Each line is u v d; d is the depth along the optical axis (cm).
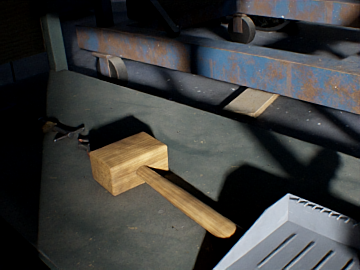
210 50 138.7
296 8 205.4
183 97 178.2
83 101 119.5
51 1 138.4
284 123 149.9
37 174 86.2
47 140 99.6
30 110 117.0
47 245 66.5
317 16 199.2
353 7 185.4
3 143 100.1
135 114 108.7
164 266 60.8
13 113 116.1
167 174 82.5
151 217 71.1
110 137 98.4
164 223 69.4
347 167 79.4
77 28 187.8
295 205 65.0
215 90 182.3
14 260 97.9
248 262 59.5
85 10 355.9
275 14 214.7
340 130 142.1
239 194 74.9
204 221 65.3
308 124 147.8
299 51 222.3
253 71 129.7
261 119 154.2
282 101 166.8
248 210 70.7
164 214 71.5
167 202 74.5
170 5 191.2
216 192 76.0
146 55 161.6
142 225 69.4
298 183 76.3
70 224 70.9
